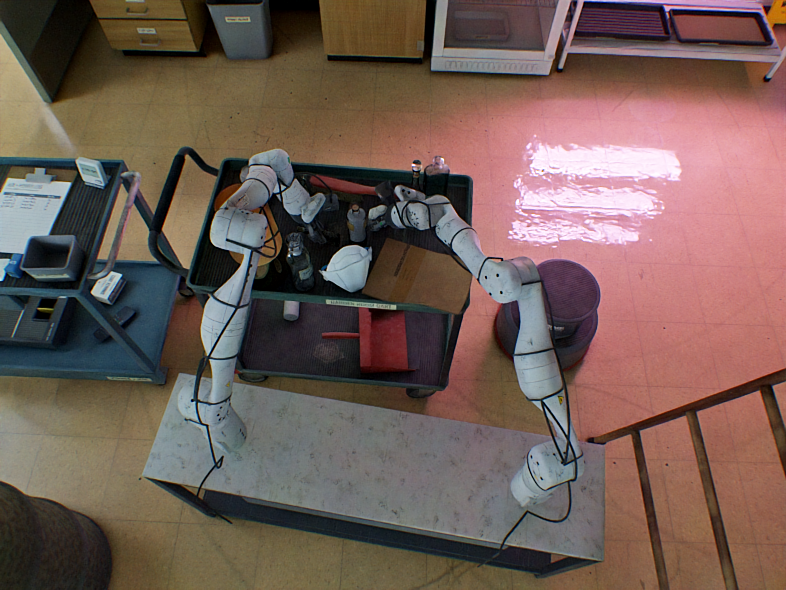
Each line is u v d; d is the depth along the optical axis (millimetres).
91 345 2286
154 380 2277
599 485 1578
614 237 2799
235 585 2070
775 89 3301
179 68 3325
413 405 2394
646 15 3305
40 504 1815
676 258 2746
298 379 2442
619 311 2609
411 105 3200
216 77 3292
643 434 2345
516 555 1989
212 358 1297
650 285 2675
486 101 3221
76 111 3160
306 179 1913
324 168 1899
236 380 2437
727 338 2551
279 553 2123
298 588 2069
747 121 3177
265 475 1582
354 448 1620
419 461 1605
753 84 3318
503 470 1595
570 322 2178
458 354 2503
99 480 2237
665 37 3177
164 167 2976
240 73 3309
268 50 3320
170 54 3357
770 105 3239
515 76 3319
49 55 3122
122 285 2404
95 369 2213
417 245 1794
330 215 1845
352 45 3155
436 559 2119
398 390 2424
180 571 2090
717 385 2447
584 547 1503
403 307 1674
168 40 3162
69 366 2243
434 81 3292
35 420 2345
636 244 2781
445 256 1764
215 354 1295
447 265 1746
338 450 1617
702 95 3268
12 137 3068
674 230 2823
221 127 3110
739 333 2563
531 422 2365
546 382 1275
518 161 3018
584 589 2075
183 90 3241
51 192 1859
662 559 1861
